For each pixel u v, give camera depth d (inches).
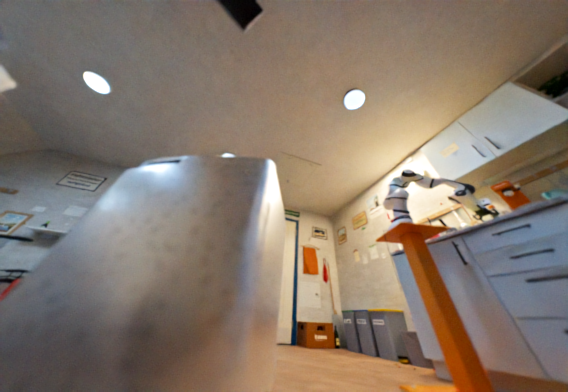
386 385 38.04
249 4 36.31
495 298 39.78
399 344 68.75
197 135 96.23
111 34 62.85
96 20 60.00
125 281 19.30
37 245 82.26
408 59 64.85
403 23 57.25
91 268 20.67
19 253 78.74
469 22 56.39
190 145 102.08
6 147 97.13
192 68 70.33
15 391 14.30
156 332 16.39
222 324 17.08
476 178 62.83
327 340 91.26
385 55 64.20
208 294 18.56
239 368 16.29
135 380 14.40
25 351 16.04
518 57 62.96
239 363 16.40
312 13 56.33
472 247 45.99
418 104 77.69
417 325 52.34
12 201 88.25
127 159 113.71
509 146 52.82
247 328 19.25
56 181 100.09
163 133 96.16
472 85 70.76
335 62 66.60
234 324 17.37
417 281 43.72
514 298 37.33
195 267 20.20
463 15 55.20
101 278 19.72
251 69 69.70
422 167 91.10
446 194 76.83
